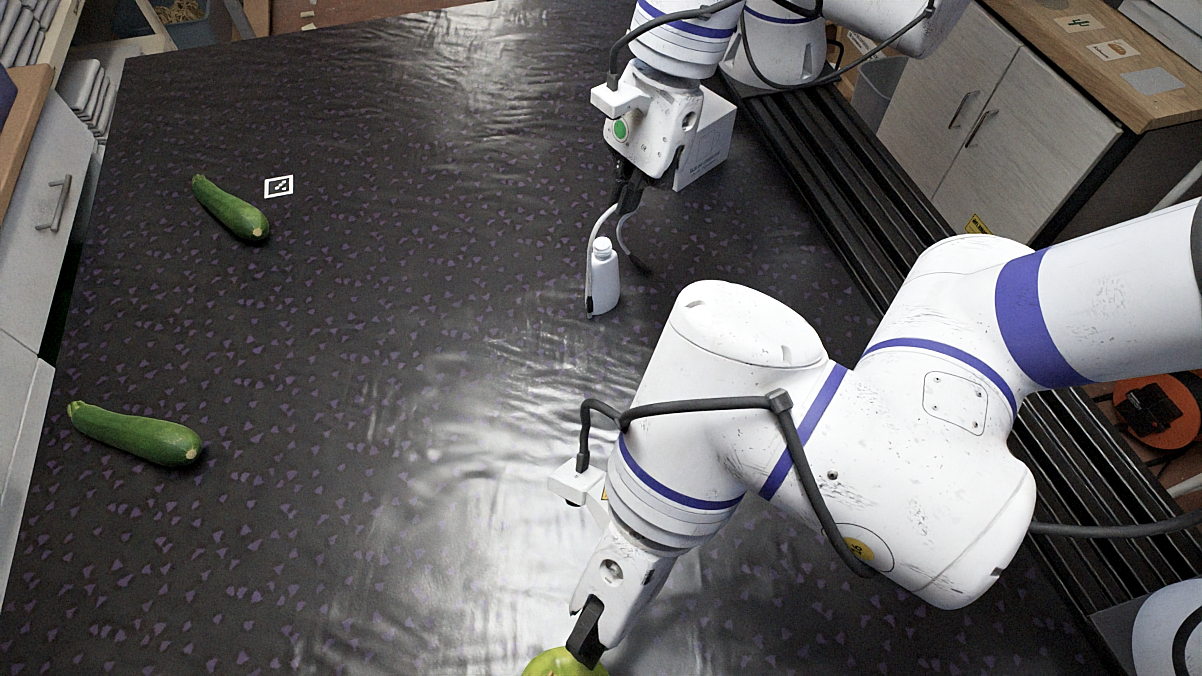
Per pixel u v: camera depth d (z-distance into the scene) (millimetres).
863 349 875
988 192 1545
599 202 1037
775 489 380
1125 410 1644
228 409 827
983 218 1579
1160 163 1366
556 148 1112
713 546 726
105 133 1603
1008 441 754
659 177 700
